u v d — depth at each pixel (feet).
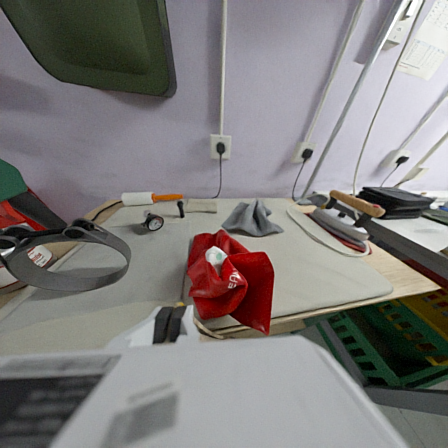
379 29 1.237
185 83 1.247
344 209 1.786
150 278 0.789
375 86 1.519
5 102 1.137
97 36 0.756
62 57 0.831
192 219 1.376
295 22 1.127
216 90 1.314
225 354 0.184
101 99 1.221
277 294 0.761
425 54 1.409
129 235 1.098
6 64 1.020
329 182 2.308
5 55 0.994
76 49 0.798
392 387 1.483
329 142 1.640
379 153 2.103
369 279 0.892
